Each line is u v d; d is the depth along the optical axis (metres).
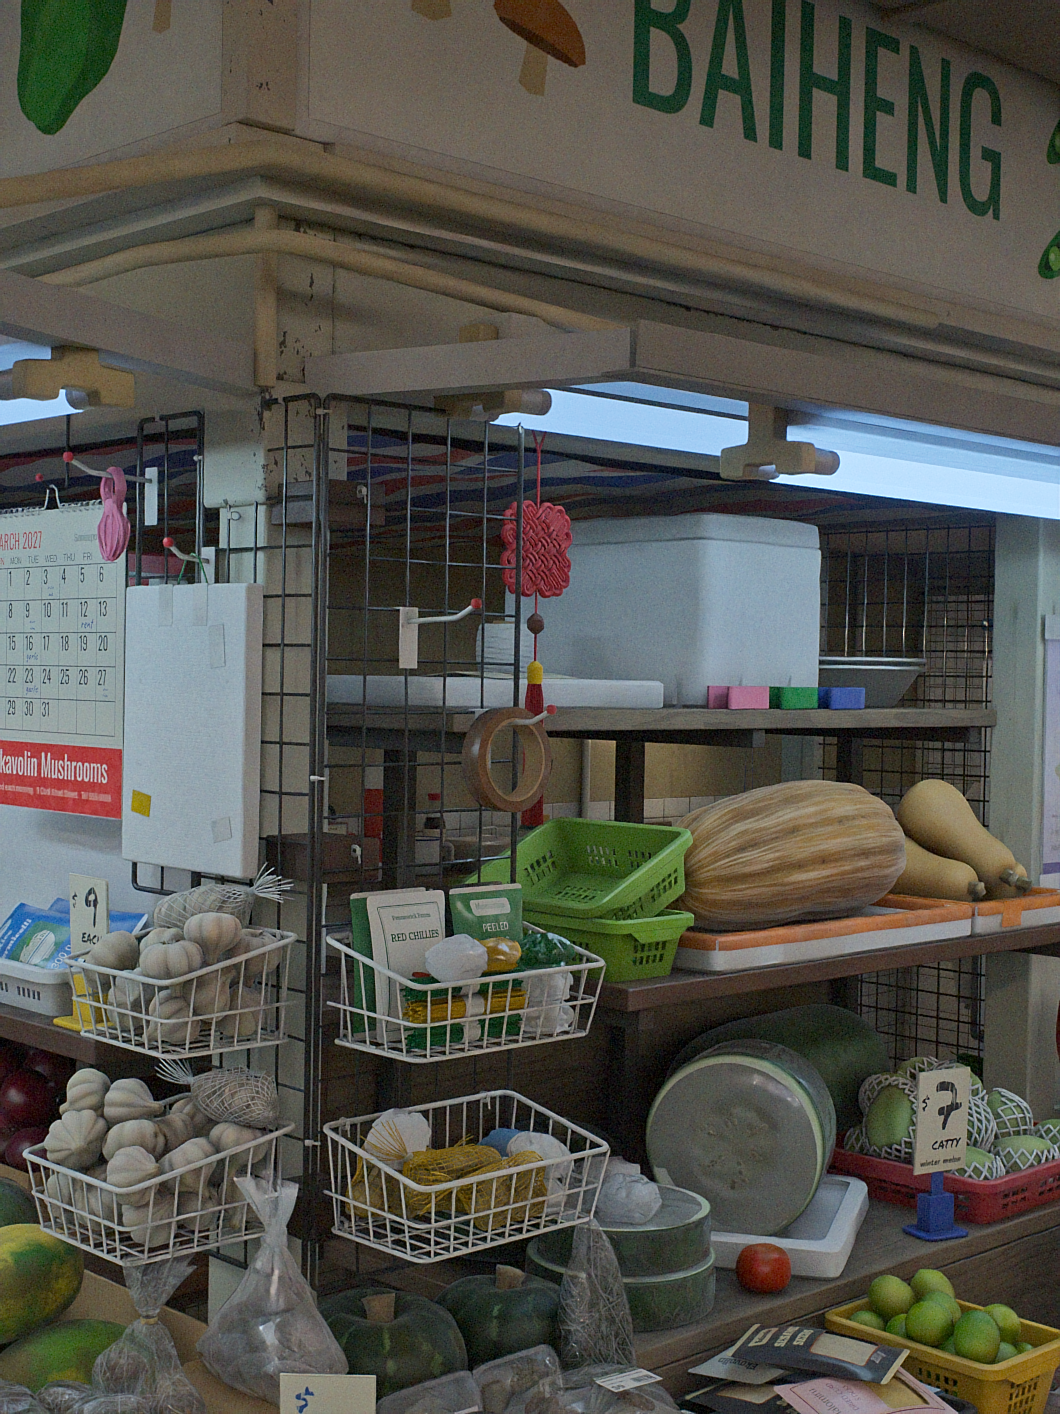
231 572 1.883
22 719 2.136
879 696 2.786
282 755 1.809
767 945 2.239
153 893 1.968
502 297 1.861
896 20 2.336
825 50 2.289
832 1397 1.897
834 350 2.457
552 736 2.744
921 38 2.424
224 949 1.737
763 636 2.542
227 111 1.715
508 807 1.870
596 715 2.255
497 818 4.478
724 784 5.046
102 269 1.769
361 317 1.917
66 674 2.067
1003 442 2.063
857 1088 2.741
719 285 2.230
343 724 2.237
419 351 1.792
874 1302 2.183
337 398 1.777
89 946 1.906
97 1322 1.841
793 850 2.347
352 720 2.225
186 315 1.939
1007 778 2.854
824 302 2.237
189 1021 1.701
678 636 2.494
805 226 2.272
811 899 2.391
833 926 2.329
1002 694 2.860
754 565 2.525
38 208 1.955
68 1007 1.969
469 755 1.850
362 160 1.786
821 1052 2.710
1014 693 2.845
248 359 1.804
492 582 4.447
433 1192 1.682
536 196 1.943
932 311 2.433
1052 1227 2.548
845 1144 2.667
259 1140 1.748
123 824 1.947
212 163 1.588
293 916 1.879
